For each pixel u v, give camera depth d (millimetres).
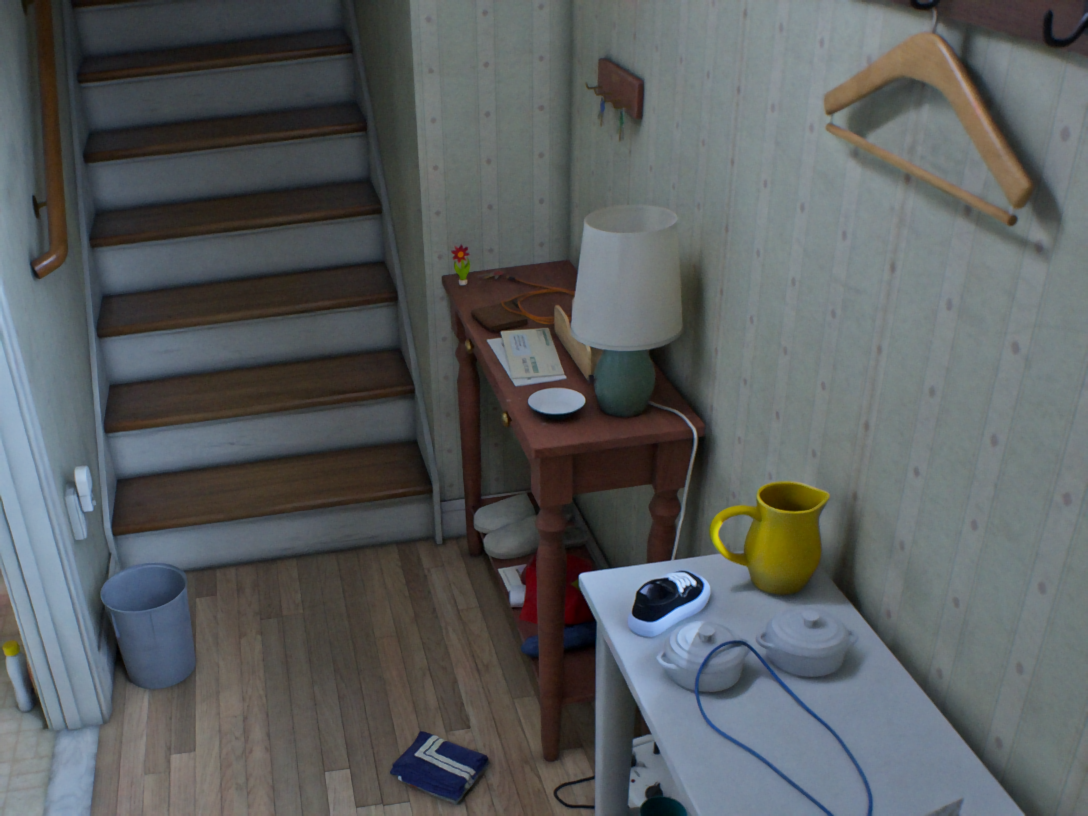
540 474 2159
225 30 3979
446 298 2995
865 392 1565
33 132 2932
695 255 2108
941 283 1356
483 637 2964
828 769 1387
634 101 2275
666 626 1627
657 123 2211
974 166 1265
